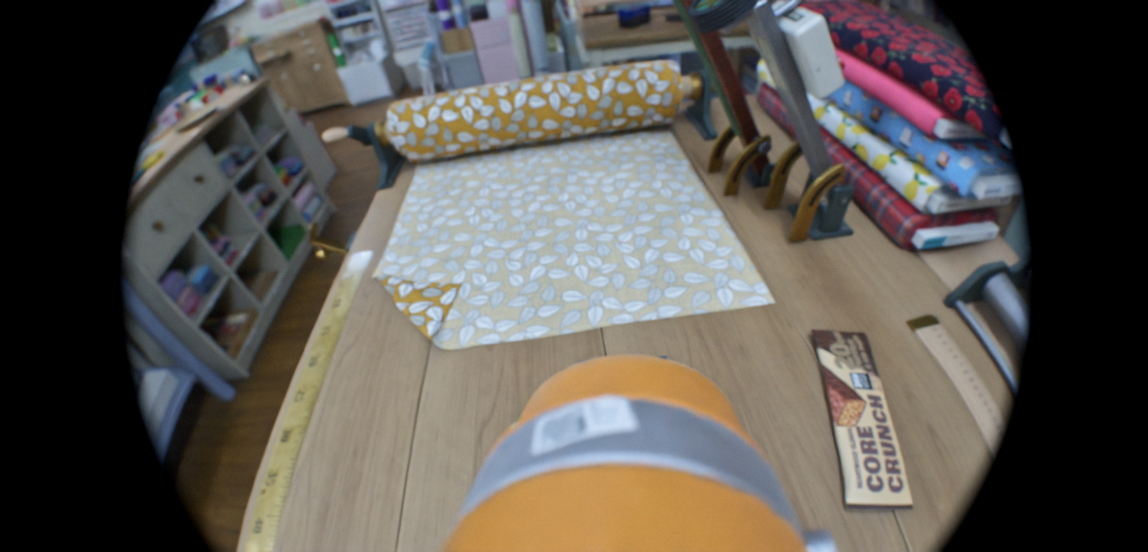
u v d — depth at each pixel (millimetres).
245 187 1927
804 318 442
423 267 580
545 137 762
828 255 507
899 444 328
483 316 498
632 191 660
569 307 493
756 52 3797
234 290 1618
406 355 468
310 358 479
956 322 407
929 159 435
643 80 701
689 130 796
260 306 1711
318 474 370
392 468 370
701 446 70
